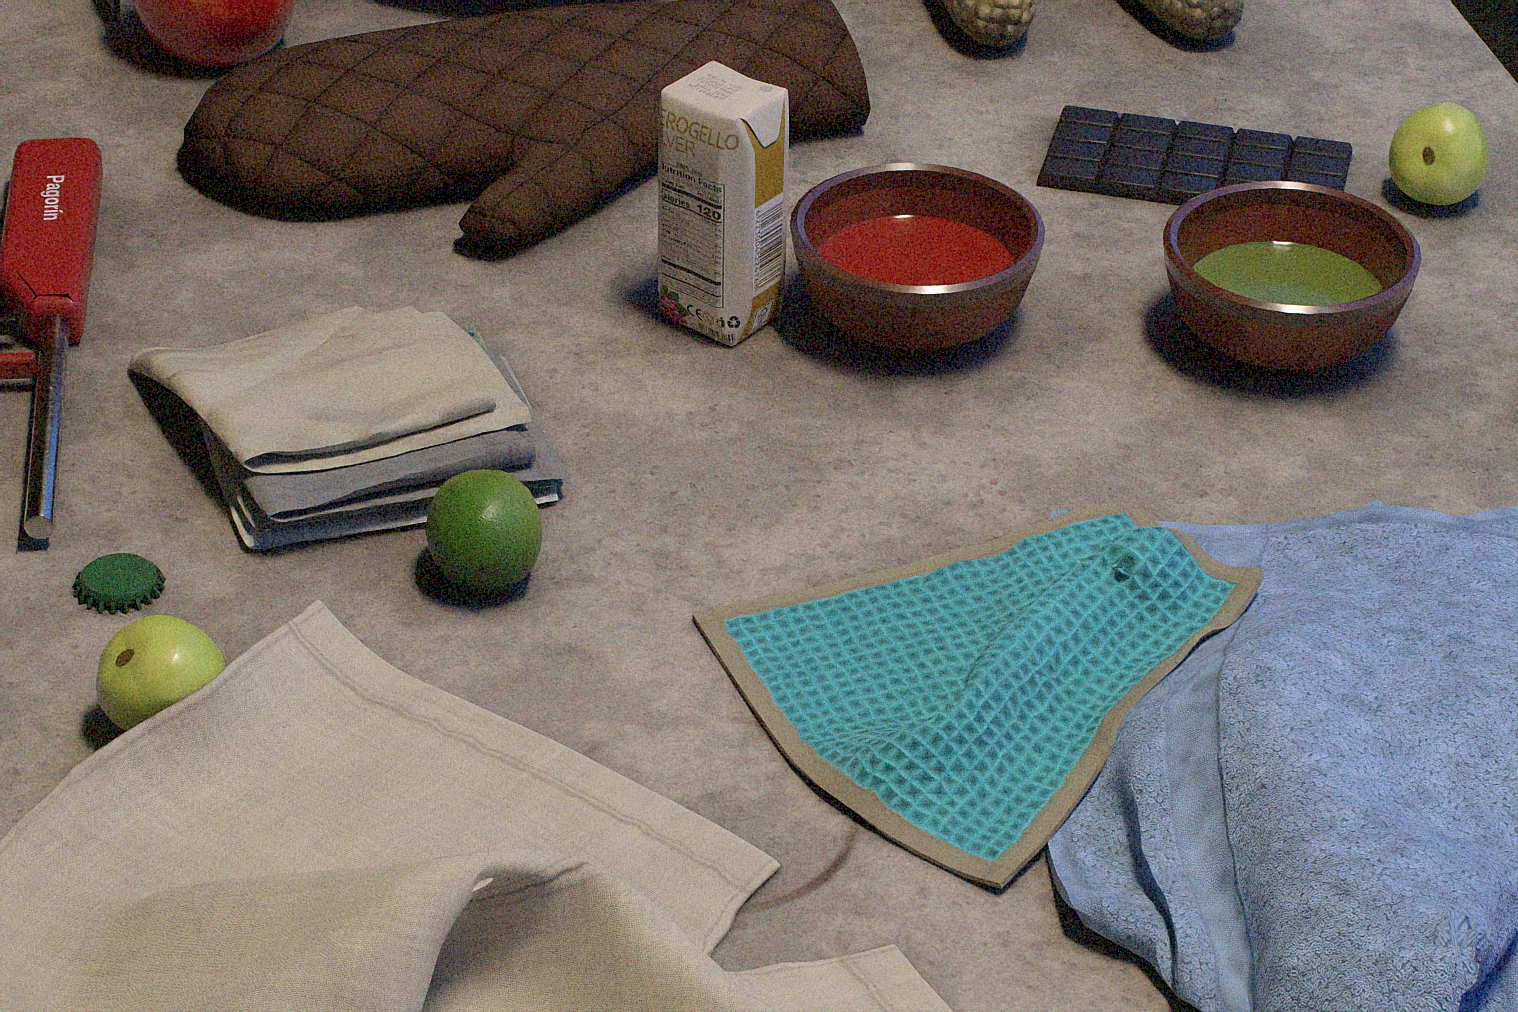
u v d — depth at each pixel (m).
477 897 1.052
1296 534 1.257
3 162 1.483
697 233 1.352
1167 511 1.291
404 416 1.290
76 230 1.397
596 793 1.147
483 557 1.216
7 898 1.097
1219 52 1.588
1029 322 1.396
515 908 1.056
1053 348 1.381
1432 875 1.045
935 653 1.212
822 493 1.296
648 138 1.470
